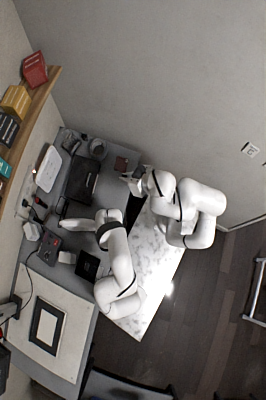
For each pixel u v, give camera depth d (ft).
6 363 1.479
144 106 2.706
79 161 3.514
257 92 1.635
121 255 1.982
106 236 2.251
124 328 3.423
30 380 4.721
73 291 3.308
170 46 1.666
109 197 3.604
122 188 3.642
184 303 5.888
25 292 3.173
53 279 3.318
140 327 3.439
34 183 3.431
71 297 3.221
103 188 3.625
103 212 2.542
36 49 2.082
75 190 3.424
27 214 3.431
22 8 1.425
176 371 5.511
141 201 6.332
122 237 2.217
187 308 5.866
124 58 2.009
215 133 2.585
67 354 3.044
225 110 2.120
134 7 1.370
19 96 1.798
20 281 3.198
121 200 3.606
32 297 3.169
